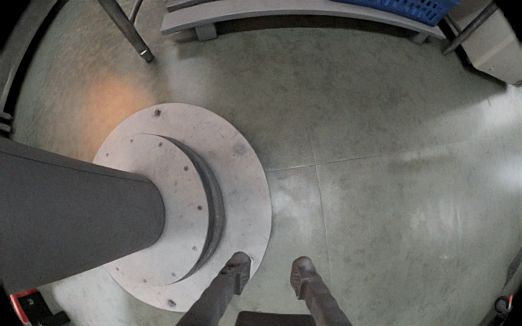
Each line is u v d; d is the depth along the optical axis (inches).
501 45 10.21
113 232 7.30
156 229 11.79
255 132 19.61
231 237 16.37
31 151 3.74
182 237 12.78
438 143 19.59
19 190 2.64
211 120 17.87
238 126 19.70
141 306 16.71
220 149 17.47
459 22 17.22
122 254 8.63
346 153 19.32
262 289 17.36
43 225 3.39
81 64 21.78
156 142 13.77
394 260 17.59
